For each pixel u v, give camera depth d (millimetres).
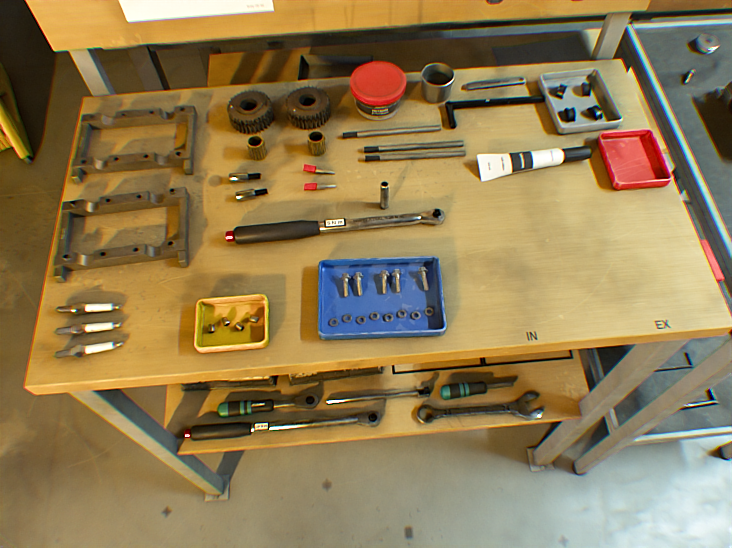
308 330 763
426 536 1472
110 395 875
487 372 1237
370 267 804
